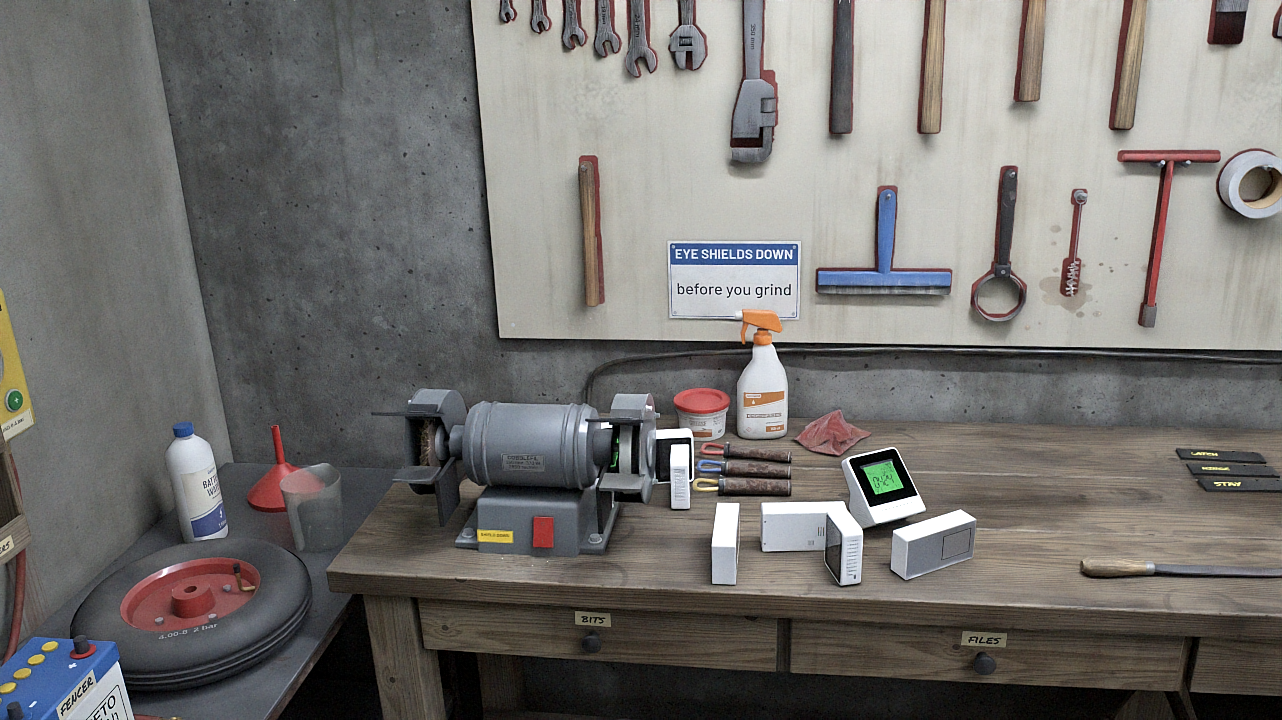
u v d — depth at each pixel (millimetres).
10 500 1459
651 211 2023
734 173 1973
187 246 2202
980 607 1505
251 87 2071
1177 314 1944
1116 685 1567
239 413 2352
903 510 1674
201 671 1562
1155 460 1906
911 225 1959
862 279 1988
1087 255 1930
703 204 2003
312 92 2057
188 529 1990
